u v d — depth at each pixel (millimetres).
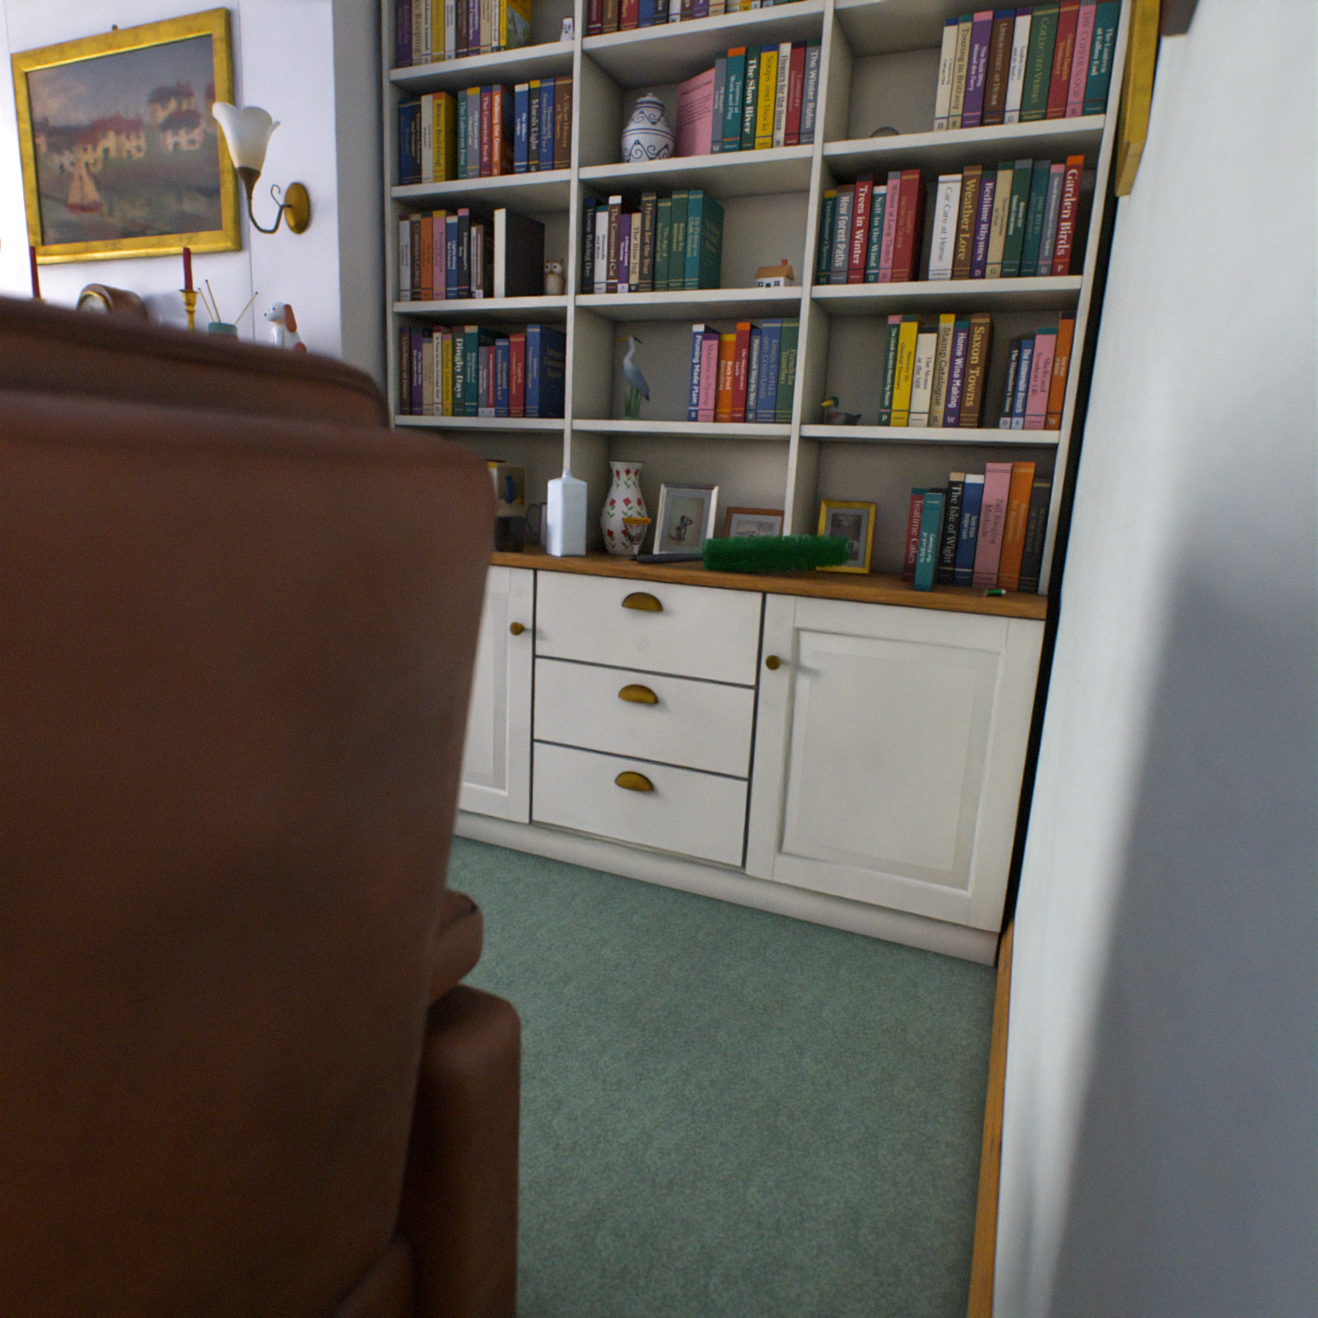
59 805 332
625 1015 1640
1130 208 1233
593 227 2063
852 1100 1443
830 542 1875
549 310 2173
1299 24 328
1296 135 308
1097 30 1606
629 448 2341
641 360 2284
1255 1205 202
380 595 465
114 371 402
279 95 2150
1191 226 555
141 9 2274
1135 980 388
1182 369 506
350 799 499
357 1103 591
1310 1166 175
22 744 312
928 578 1747
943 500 1857
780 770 1935
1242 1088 223
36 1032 351
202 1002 439
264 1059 492
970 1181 1285
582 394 2183
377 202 2260
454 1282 795
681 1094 1437
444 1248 784
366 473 445
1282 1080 196
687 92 2027
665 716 2026
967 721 1757
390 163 2226
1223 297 407
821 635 1852
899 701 1804
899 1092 1468
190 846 400
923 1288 1109
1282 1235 184
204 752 393
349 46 2110
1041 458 1949
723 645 1937
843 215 1835
